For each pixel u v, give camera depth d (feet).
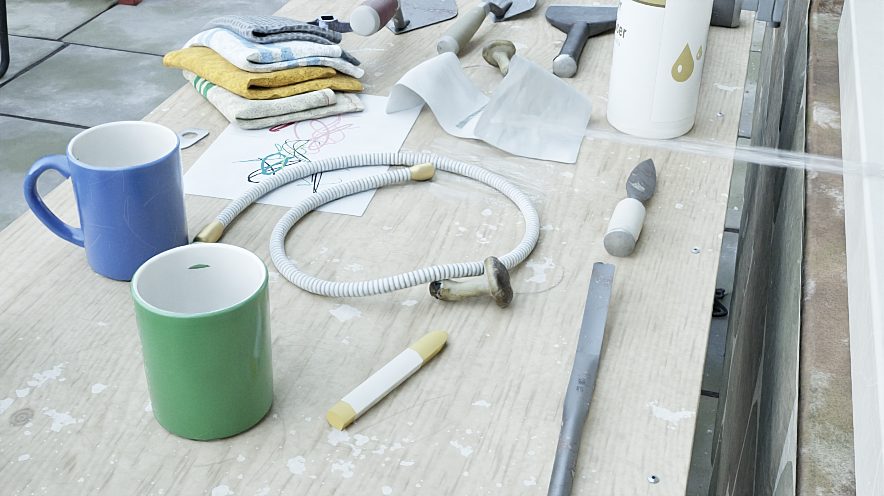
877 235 2.309
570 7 4.356
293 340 2.495
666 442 2.234
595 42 4.124
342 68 3.612
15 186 8.080
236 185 3.103
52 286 2.655
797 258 2.636
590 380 2.346
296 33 3.642
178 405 2.149
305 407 2.298
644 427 2.271
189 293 2.281
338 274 2.732
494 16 4.296
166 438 2.206
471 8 4.408
